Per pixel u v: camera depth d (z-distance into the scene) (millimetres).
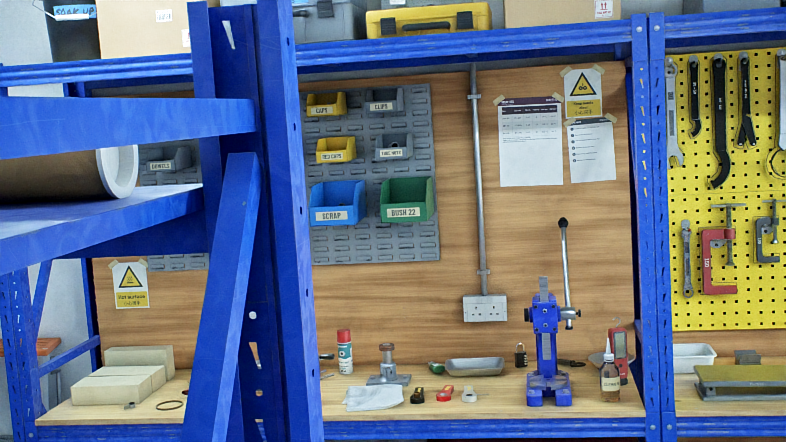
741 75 3008
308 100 3109
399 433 2798
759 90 3022
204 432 676
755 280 3096
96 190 739
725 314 3141
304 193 859
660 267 2625
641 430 2692
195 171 3333
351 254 3290
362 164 3246
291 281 824
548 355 2805
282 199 816
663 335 2647
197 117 673
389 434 2803
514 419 2739
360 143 3238
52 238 572
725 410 2642
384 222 3019
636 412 2678
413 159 3218
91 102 512
